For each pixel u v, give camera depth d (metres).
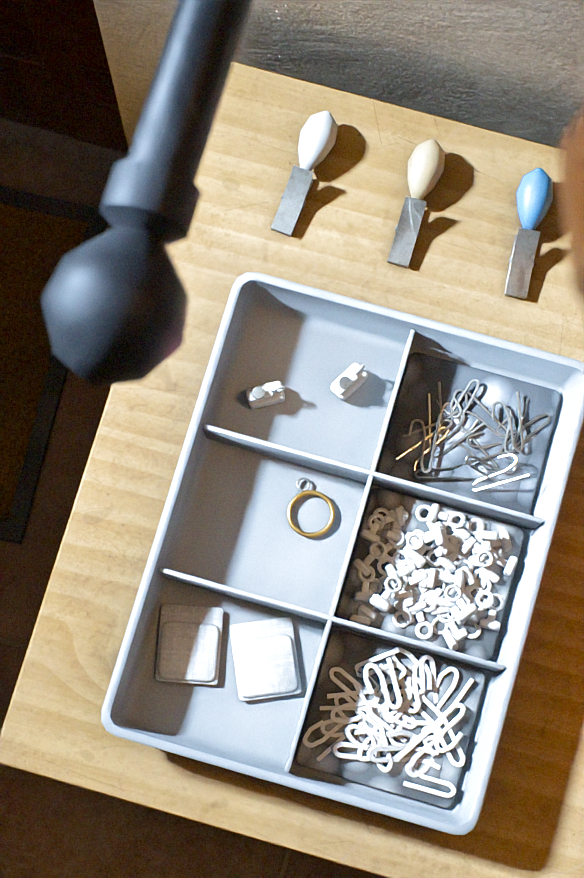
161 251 0.397
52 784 1.595
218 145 0.896
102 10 0.962
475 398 0.857
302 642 0.841
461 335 0.838
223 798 0.829
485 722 0.822
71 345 0.389
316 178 0.892
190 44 0.405
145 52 1.005
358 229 0.886
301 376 0.867
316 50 0.932
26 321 1.672
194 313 0.877
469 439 0.856
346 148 0.895
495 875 0.821
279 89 0.902
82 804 1.591
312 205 0.889
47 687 0.840
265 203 0.889
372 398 0.865
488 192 0.890
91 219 1.701
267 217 0.888
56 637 0.845
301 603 0.844
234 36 0.410
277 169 0.893
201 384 0.870
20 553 1.638
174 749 0.799
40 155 1.718
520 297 0.876
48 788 1.594
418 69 0.918
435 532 0.831
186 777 0.831
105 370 0.392
